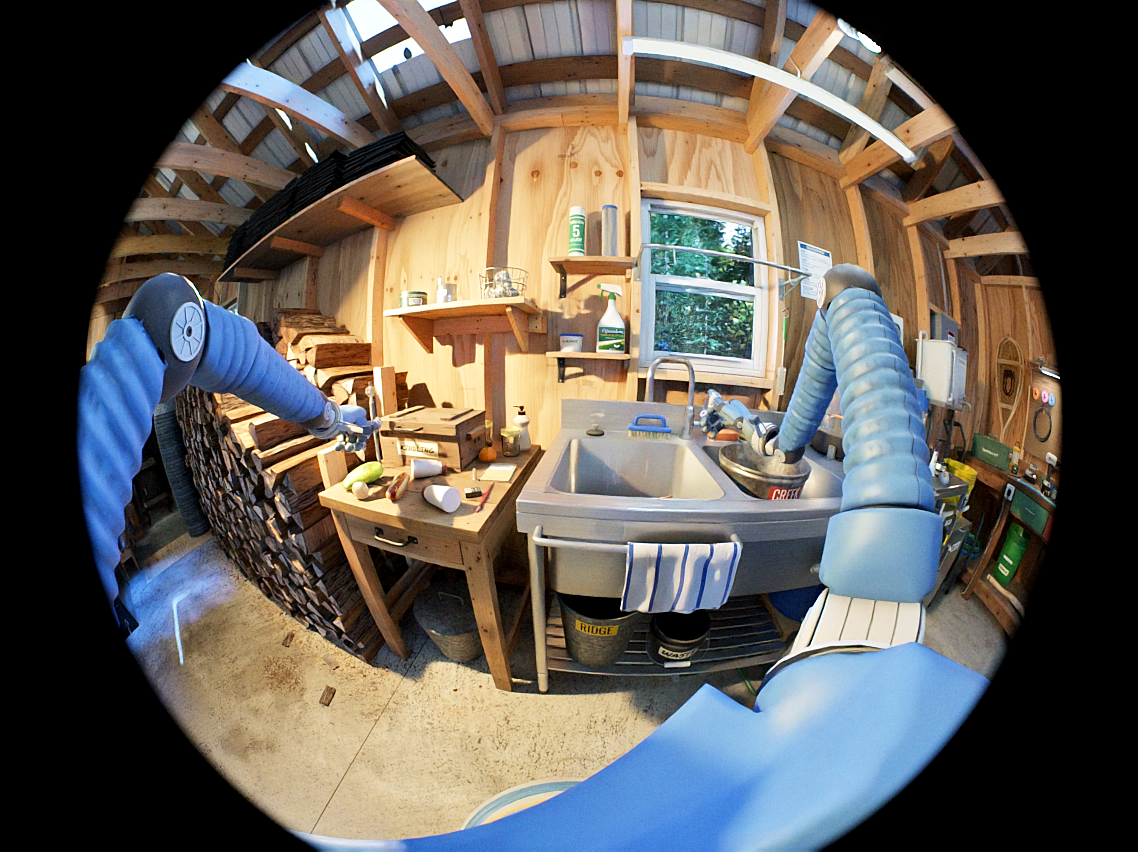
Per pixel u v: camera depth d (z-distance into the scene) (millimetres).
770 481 652
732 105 726
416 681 800
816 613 155
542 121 891
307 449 825
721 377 1077
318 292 1285
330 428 501
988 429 665
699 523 557
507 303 858
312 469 719
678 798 61
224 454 647
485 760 530
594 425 1092
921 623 73
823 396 419
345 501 654
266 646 628
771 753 68
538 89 824
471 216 1109
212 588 703
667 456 1024
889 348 185
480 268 1088
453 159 1029
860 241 823
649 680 887
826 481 727
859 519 155
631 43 342
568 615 756
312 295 1263
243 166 404
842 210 825
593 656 776
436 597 983
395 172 730
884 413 169
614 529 581
